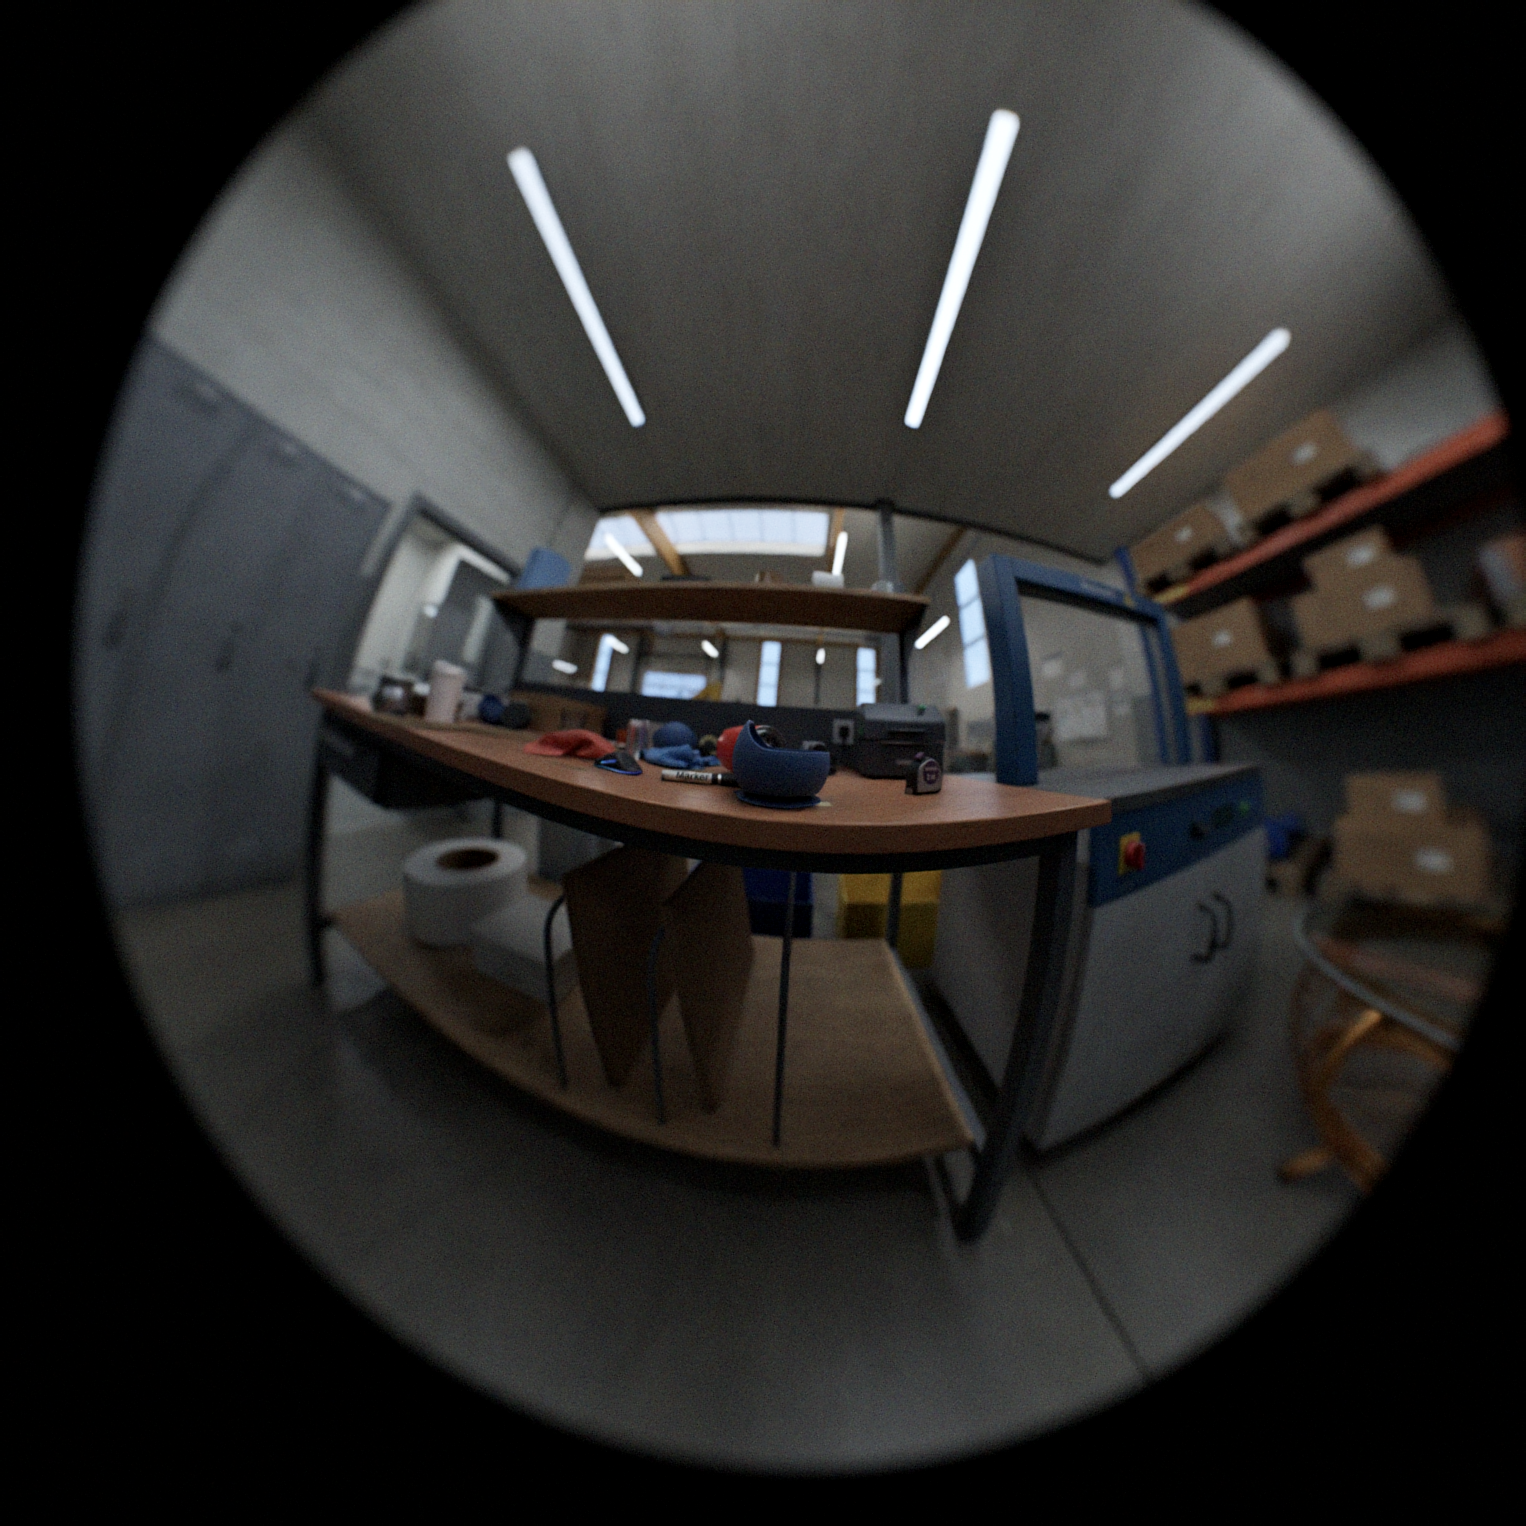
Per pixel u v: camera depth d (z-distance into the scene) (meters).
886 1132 0.234
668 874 0.679
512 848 0.708
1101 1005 0.248
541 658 2.129
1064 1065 0.224
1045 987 0.226
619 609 1.014
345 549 0.442
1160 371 0.785
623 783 0.299
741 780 0.306
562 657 13.975
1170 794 0.334
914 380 1.438
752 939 0.817
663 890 0.632
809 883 1.316
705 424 1.845
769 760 0.290
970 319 1.002
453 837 1.054
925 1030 0.461
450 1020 0.210
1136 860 0.296
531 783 0.242
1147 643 0.746
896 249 0.758
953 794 0.399
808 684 14.976
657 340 1.193
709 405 1.691
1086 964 0.275
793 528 8.291
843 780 0.571
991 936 0.527
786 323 1.171
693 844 0.278
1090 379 1.052
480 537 1.352
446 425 0.883
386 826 0.786
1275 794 0.789
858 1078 0.344
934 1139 0.210
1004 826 0.245
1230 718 1.231
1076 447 1.532
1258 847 0.287
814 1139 0.229
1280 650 0.718
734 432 1.934
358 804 0.778
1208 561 1.089
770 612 1.013
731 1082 0.322
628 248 0.687
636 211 0.543
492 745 0.326
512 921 0.458
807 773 0.298
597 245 0.631
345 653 0.587
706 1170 0.215
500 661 1.671
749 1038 0.432
